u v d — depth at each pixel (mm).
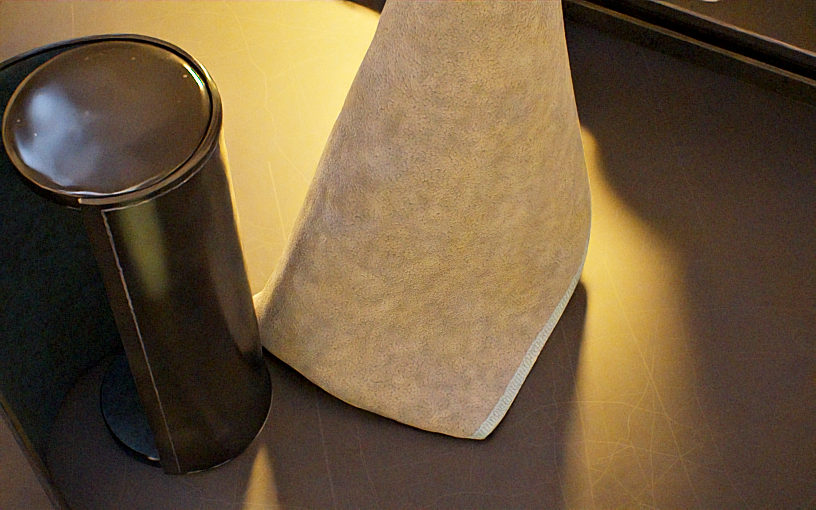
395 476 555
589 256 612
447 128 493
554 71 507
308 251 536
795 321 592
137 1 704
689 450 559
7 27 696
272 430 568
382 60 490
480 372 574
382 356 558
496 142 503
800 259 609
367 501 550
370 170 509
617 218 623
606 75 670
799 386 574
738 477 552
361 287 536
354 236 524
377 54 492
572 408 571
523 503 548
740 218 622
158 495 553
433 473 556
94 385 581
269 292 565
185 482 556
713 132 649
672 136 649
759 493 548
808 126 650
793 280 603
